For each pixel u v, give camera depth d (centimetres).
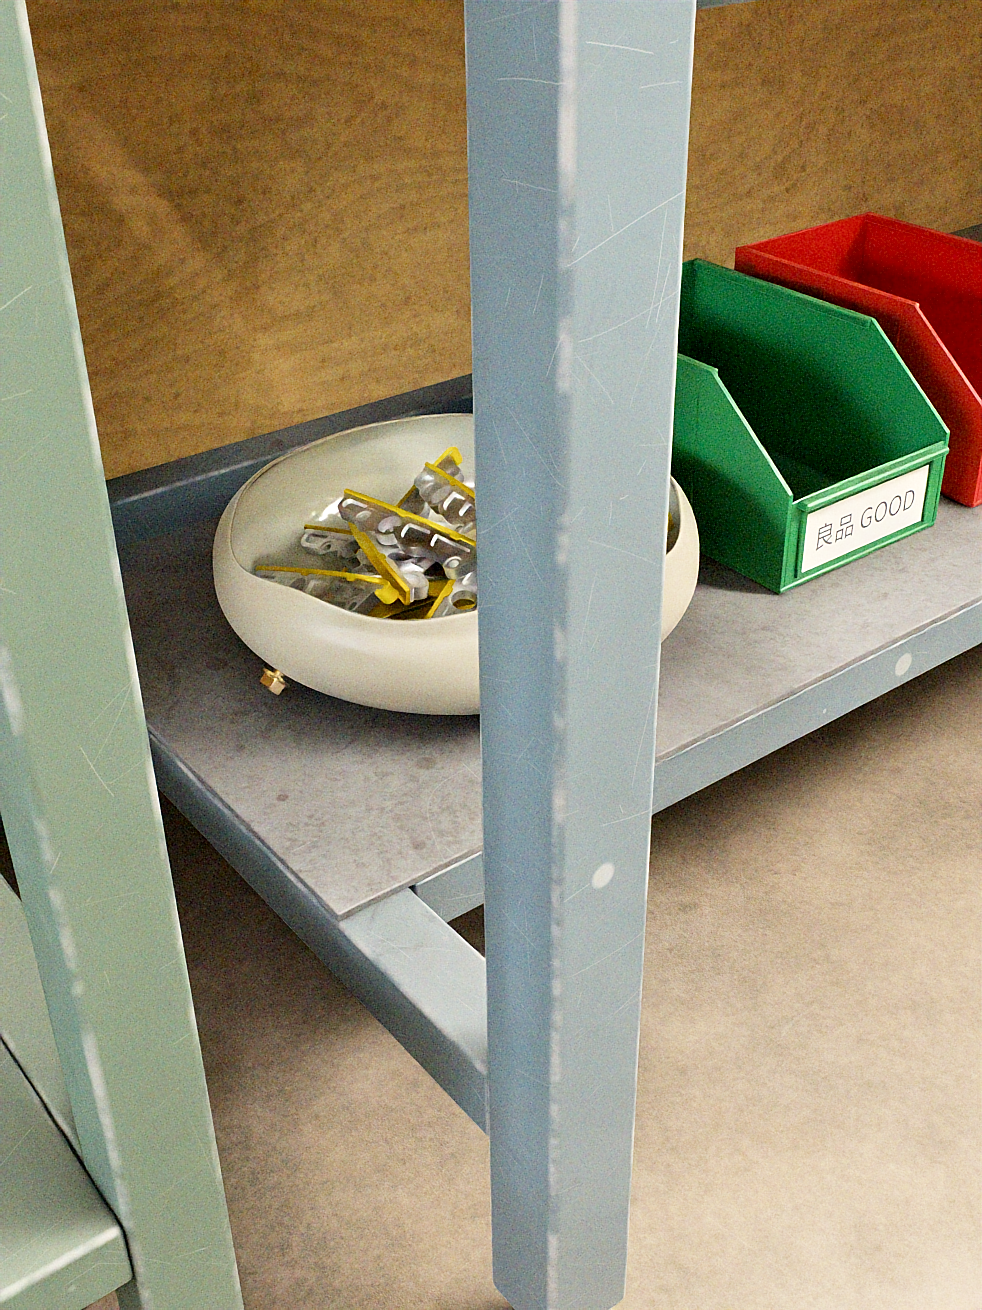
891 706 112.9
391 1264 72.6
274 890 73.8
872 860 97.8
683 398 93.6
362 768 77.7
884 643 87.7
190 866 98.0
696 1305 70.6
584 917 52.2
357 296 110.9
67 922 43.9
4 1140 54.5
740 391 110.4
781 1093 81.4
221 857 98.7
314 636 76.8
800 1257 72.7
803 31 127.5
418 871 70.7
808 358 103.9
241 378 107.7
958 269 114.2
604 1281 64.8
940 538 98.6
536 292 40.4
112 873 44.1
